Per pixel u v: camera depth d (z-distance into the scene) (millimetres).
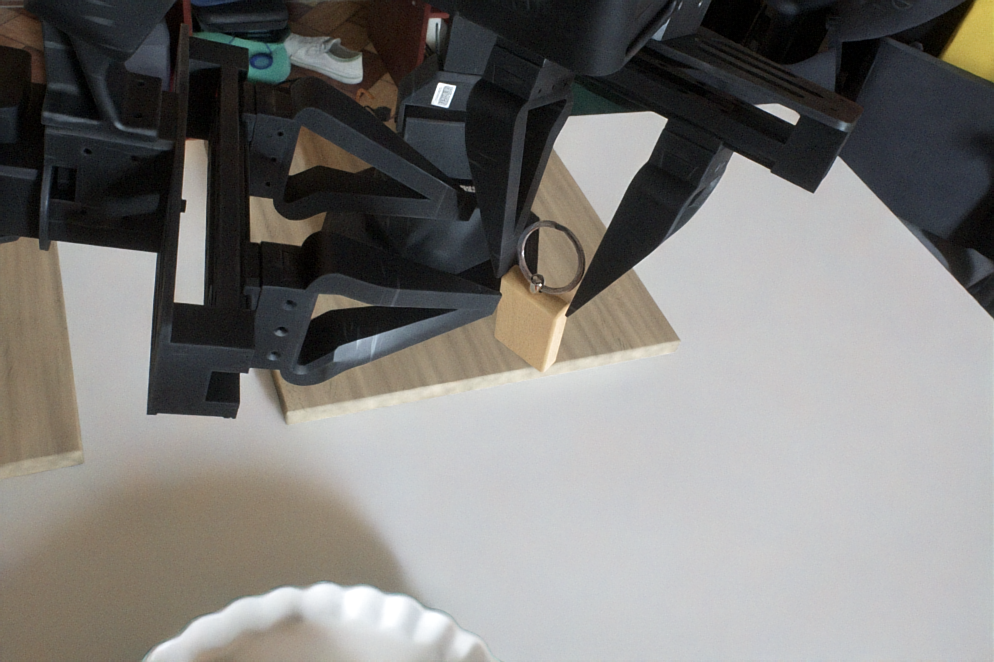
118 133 259
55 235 282
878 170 1499
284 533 655
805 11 1520
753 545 727
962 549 766
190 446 688
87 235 284
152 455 677
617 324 845
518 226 357
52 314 726
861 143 1488
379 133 337
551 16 206
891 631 698
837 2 1408
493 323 815
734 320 908
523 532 694
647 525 720
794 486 777
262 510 664
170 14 2082
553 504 716
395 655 602
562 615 653
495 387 787
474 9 217
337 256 272
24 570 601
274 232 839
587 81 2172
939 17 1397
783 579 711
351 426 729
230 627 574
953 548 765
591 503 724
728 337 889
